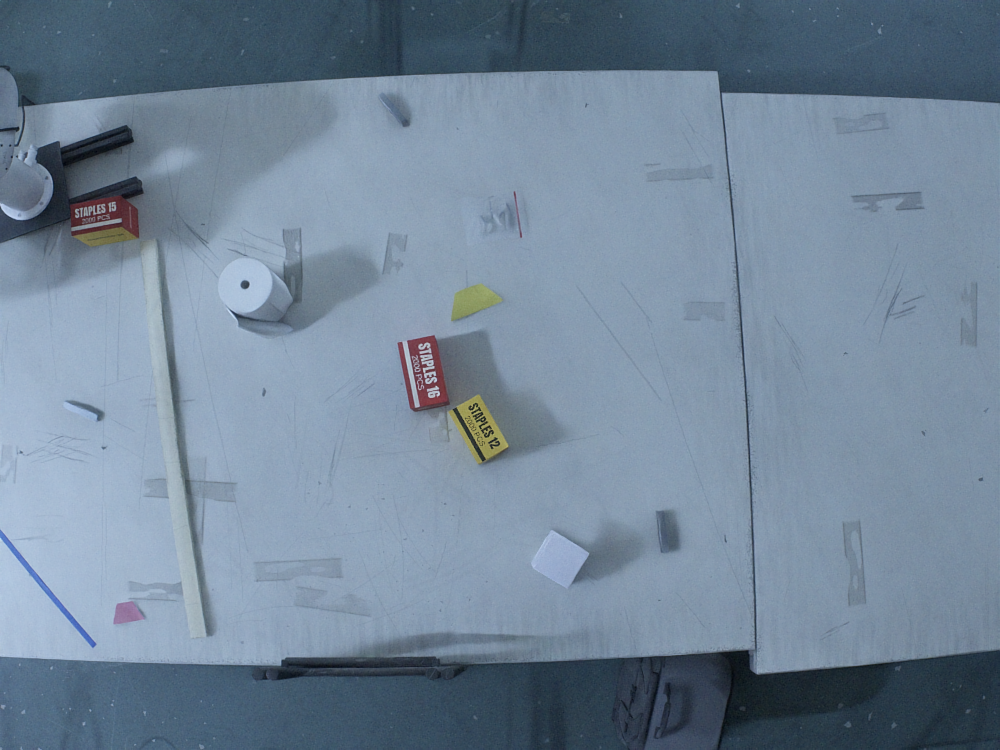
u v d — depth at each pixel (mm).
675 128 1671
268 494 1590
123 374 1617
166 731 2227
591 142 1668
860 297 1631
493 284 1635
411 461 1597
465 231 1647
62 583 1569
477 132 1671
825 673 2242
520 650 1556
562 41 2455
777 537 1578
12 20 2478
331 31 2462
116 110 1681
